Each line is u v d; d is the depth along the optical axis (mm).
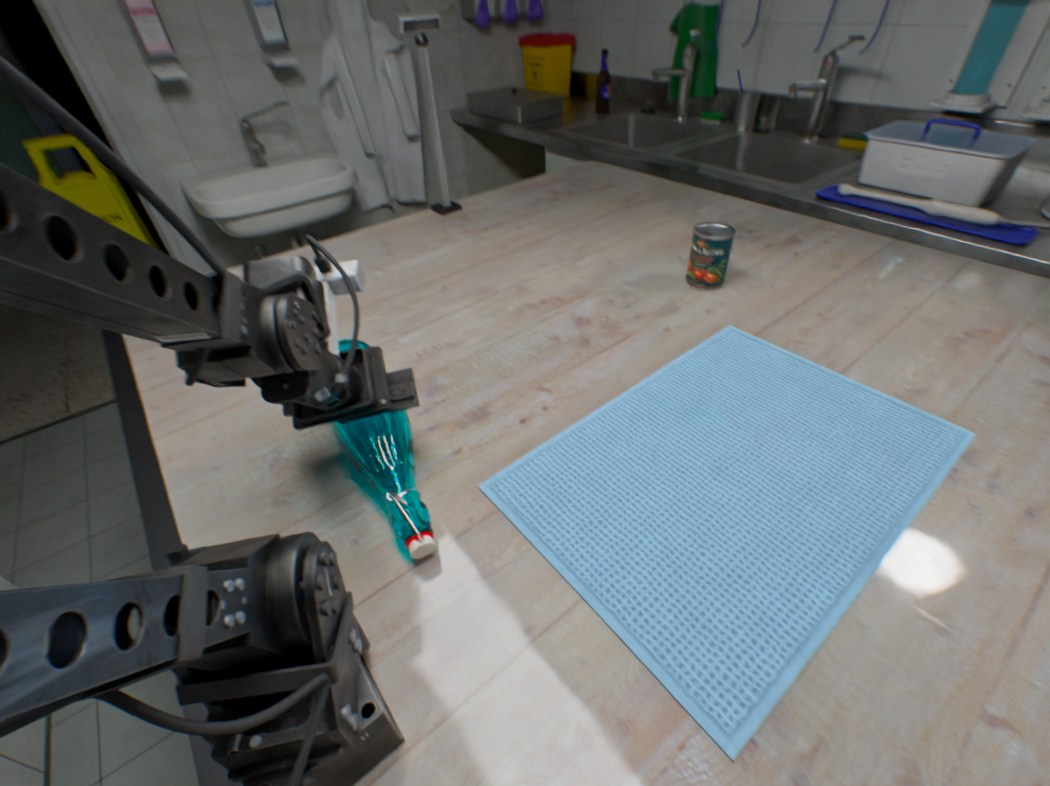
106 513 1696
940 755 353
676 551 485
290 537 312
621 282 923
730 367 705
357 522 533
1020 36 1216
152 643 186
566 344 775
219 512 553
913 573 458
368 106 2074
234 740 287
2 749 959
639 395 668
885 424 603
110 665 165
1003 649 404
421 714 389
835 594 444
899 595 443
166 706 1219
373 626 445
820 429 602
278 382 422
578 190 1338
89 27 1506
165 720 212
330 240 1151
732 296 863
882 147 1194
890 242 997
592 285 919
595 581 465
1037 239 976
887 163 1200
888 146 1183
